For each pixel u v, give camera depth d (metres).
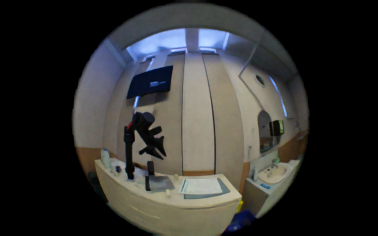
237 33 0.468
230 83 0.871
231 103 0.796
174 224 0.147
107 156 0.361
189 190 0.358
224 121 0.752
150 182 0.360
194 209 0.210
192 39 0.822
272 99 0.830
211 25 0.452
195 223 0.155
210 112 0.806
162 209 0.201
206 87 0.885
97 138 0.614
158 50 1.179
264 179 0.366
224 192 0.292
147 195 0.244
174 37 0.902
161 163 0.671
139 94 0.761
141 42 0.795
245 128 0.745
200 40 1.007
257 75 0.927
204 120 0.788
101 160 0.339
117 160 0.585
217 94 0.831
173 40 0.979
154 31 0.491
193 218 0.177
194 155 0.708
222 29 0.486
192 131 0.766
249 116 0.776
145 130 0.297
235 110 0.775
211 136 0.746
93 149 0.451
